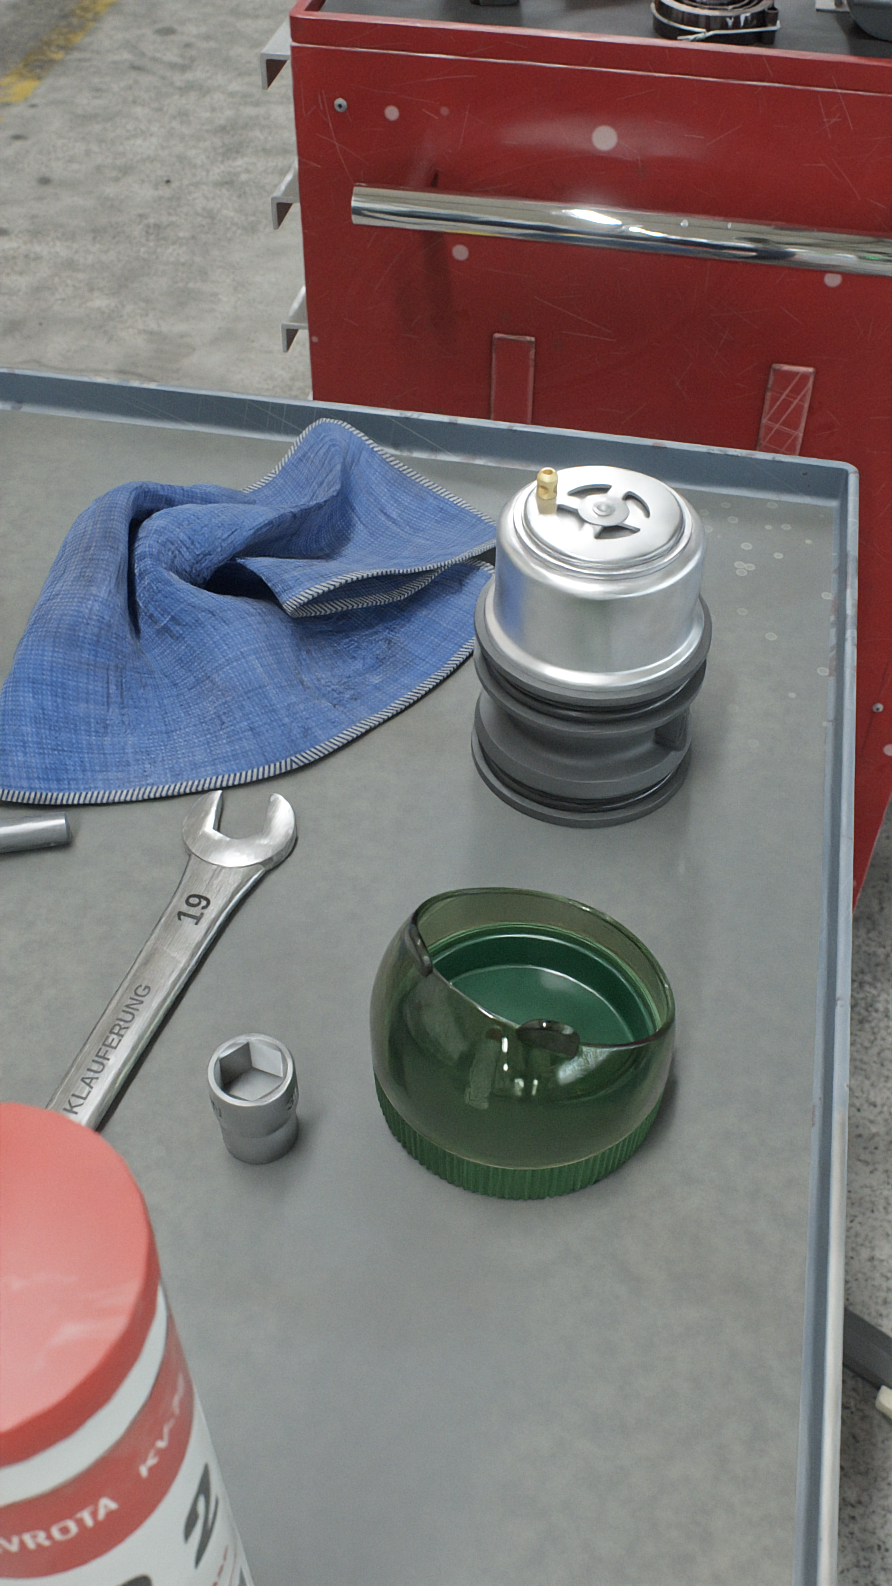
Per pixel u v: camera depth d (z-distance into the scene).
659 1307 0.465
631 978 0.524
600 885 0.581
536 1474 0.431
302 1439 0.437
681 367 0.985
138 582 0.638
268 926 0.566
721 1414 0.443
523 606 0.544
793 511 0.744
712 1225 0.484
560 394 1.016
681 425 1.015
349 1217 0.486
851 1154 1.455
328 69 0.889
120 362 2.418
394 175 0.929
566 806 0.597
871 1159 1.452
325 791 0.613
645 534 0.535
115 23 3.405
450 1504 0.425
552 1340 0.458
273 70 0.960
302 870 0.585
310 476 0.724
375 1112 0.512
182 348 2.447
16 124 3.033
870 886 1.684
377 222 0.887
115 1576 0.264
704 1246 0.479
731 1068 0.525
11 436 0.785
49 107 3.090
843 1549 1.210
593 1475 0.431
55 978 0.549
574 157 0.899
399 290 0.984
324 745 0.623
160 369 2.404
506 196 0.873
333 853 0.591
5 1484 0.223
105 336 2.472
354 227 0.959
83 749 0.612
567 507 0.547
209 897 0.566
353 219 0.889
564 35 0.851
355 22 0.867
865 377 0.964
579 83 0.867
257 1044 0.487
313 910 0.572
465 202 0.873
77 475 0.761
